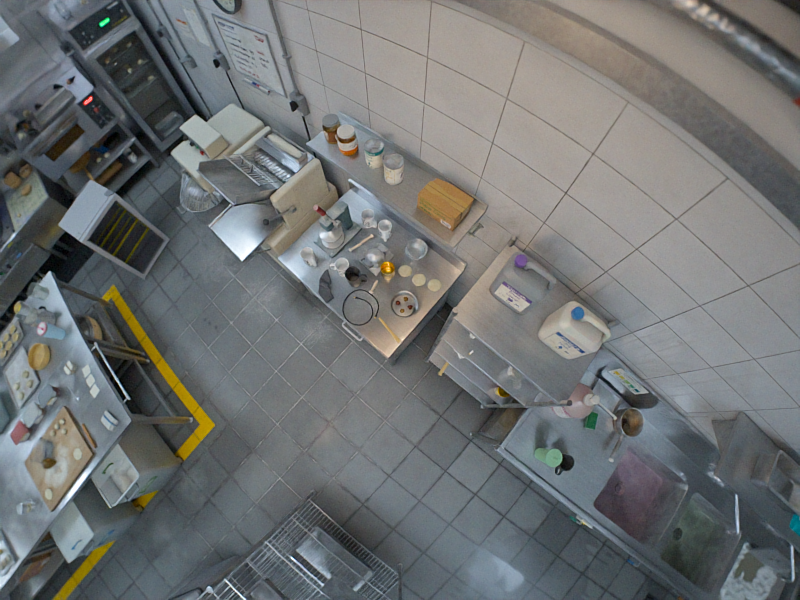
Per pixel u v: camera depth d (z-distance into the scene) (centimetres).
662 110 55.9
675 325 104.0
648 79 53.3
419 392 256.4
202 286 286.0
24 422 169.0
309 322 274.7
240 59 175.1
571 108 77.1
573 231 112.6
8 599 162.2
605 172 84.5
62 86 222.8
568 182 97.8
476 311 135.4
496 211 137.2
